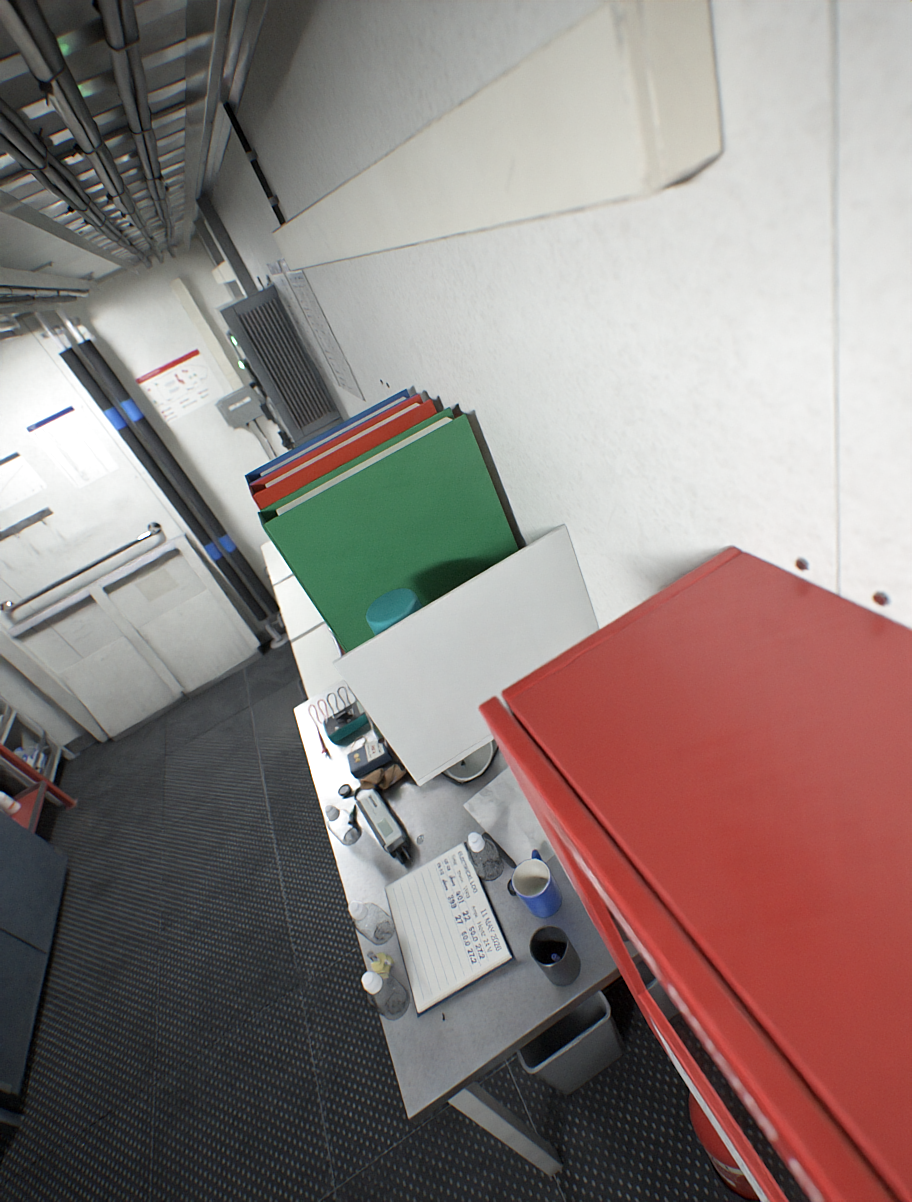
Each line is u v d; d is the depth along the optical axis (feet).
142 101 1.843
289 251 3.229
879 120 0.656
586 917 3.982
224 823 9.703
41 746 12.075
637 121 0.775
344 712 6.283
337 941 7.387
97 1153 6.498
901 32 0.600
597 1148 5.052
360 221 1.932
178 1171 6.077
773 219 0.825
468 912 4.263
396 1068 3.699
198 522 11.711
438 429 2.301
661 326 1.144
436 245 1.853
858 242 0.742
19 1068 7.310
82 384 10.006
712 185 0.881
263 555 12.838
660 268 1.064
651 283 1.105
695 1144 4.856
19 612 11.433
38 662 11.789
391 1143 5.602
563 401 1.666
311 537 2.288
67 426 10.452
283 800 9.617
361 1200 5.362
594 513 1.887
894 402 0.811
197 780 10.801
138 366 10.493
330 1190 5.500
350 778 5.763
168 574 12.223
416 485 2.365
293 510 2.216
